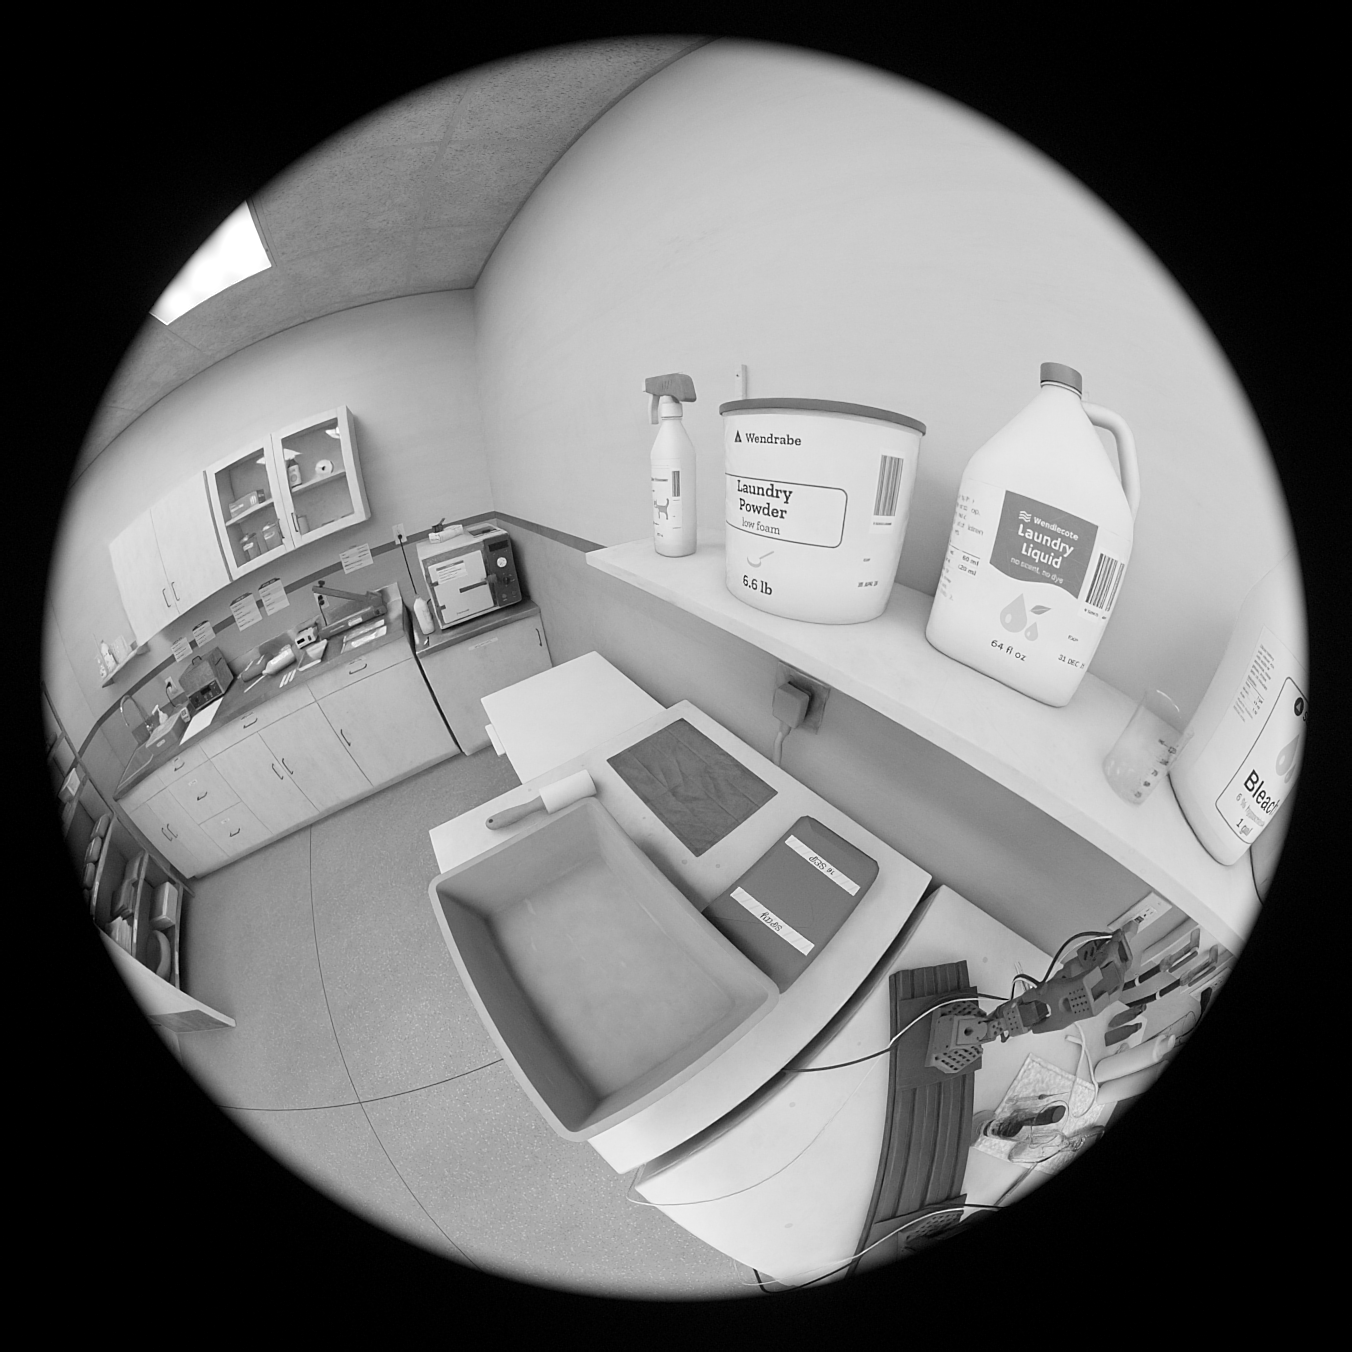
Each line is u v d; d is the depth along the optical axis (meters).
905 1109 0.164
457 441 1.686
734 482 0.323
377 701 1.524
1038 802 0.159
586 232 0.513
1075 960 0.178
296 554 1.311
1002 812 0.396
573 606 1.463
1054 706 0.210
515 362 1.098
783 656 0.316
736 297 0.405
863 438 0.233
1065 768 0.161
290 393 0.868
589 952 0.432
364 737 1.528
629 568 0.480
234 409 0.642
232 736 0.953
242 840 1.037
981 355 0.220
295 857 1.230
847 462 0.246
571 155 0.331
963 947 0.362
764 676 0.739
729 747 0.785
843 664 0.278
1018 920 0.376
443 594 1.579
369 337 1.010
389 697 1.564
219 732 0.888
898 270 0.221
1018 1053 0.169
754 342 0.434
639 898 0.503
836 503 0.268
